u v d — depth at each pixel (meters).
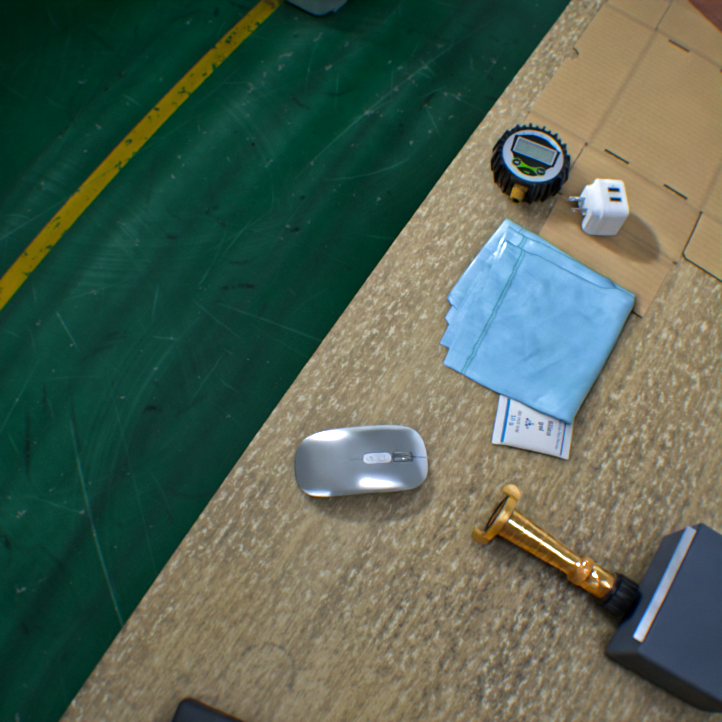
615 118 0.798
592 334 0.701
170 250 1.607
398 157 1.716
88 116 1.719
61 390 1.490
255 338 1.549
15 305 1.546
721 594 0.559
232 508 0.638
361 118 1.749
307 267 1.609
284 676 0.594
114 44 1.800
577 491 0.659
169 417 1.484
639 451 0.674
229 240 1.621
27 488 1.419
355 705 0.589
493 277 0.715
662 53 0.839
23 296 1.554
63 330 1.533
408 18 1.870
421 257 0.728
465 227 0.741
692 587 0.560
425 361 0.692
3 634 1.321
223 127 1.722
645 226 0.752
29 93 1.738
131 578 1.375
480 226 0.743
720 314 0.726
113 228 1.619
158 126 1.715
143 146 1.695
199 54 1.796
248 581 0.619
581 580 0.606
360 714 0.587
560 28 0.844
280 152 1.705
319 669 0.598
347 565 0.628
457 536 0.640
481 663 0.605
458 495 0.652
